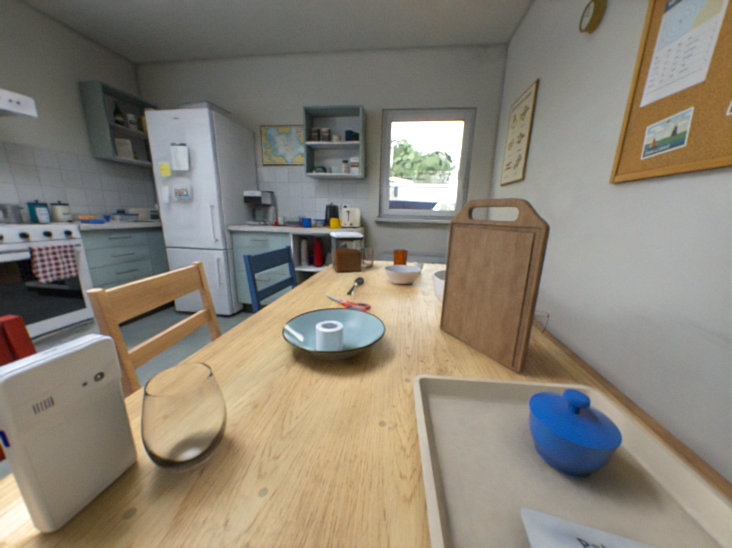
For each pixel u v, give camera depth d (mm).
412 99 2473
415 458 319
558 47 1462
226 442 333
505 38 2205
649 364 824
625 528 248
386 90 2485
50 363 219
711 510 251
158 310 2646
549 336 1339
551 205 1450
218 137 2225
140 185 2881
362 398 421
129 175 2759
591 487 286
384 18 2022
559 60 1445
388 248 2840
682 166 736
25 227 1607
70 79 2225
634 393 870
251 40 2328
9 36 1863
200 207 2297
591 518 256
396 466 308
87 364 245
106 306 650
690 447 691
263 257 1331
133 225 2246
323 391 435
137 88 2782
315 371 489
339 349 540
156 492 271
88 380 247
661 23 826
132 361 714
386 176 2681
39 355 223
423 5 1883
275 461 310
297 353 549
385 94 2494
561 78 1416
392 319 742
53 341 1776
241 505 262
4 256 1523
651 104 850
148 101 2812
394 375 484
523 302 477
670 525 250
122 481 280
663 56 814
